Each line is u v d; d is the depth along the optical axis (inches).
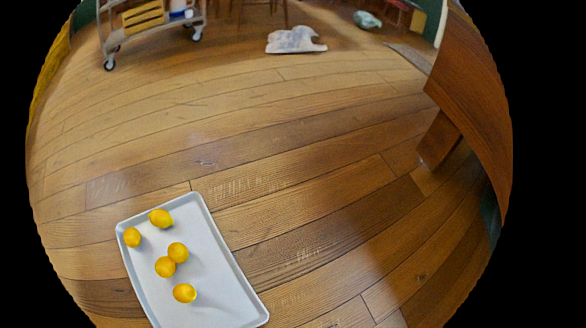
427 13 81.41
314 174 31.20
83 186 26.48
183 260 20.88
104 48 40.86
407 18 85.62
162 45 55.70
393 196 29.48
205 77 44.45
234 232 25.42
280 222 26.60
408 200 29.09
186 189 28.42
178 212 26.26
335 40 62.53
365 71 51.35
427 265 22.42
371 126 38.33
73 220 22.55
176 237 24.21
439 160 28.66
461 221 26.33
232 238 24.94
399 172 32.26
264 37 59.08
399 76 52.82
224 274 22.12
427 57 70.71
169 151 32.06
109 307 16.18
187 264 22.34
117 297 17.67
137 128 34.64
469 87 18.39
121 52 55.05
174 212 26.19
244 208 27.45
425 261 22.86
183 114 37.14
